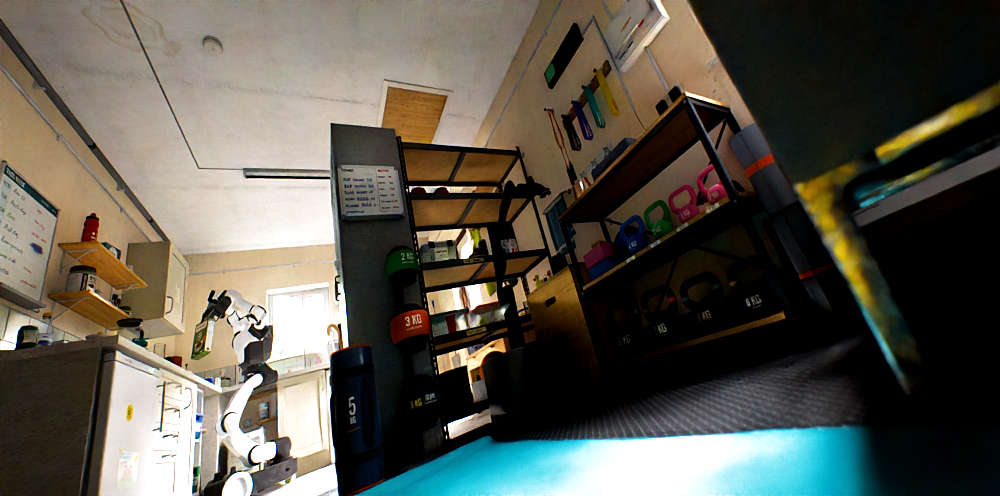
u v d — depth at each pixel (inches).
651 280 74.48
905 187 32.25
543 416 61.46
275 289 171.28
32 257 73.87
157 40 81.99
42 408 57.24
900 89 17.52
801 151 20.94
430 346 76.32
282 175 131.96
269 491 111.74
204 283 158.41
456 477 36.74
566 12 94.14
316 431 138.05
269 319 169.43
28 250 72.91
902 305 40.60
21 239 71.27
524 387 63.12
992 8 15.13
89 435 58.93
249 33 87.16
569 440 36.38
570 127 91.48
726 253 60.22
